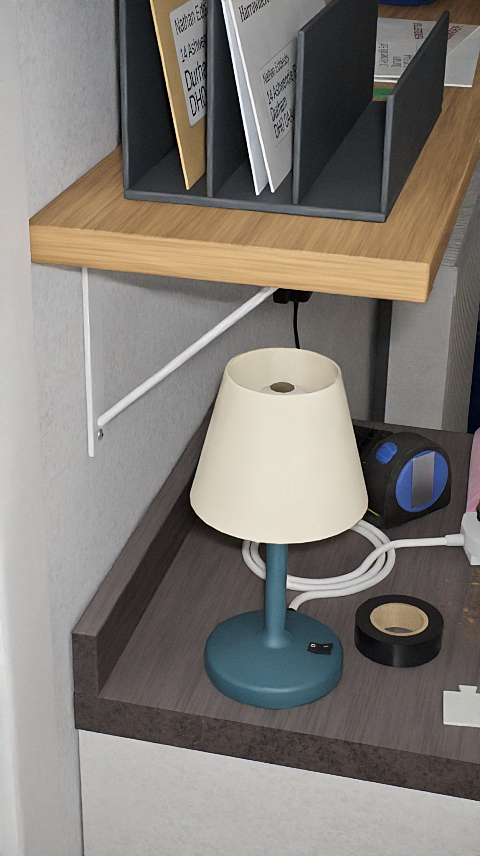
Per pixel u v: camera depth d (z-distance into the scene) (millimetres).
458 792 900
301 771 931
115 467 980
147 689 949
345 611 1035
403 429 1301
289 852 965
